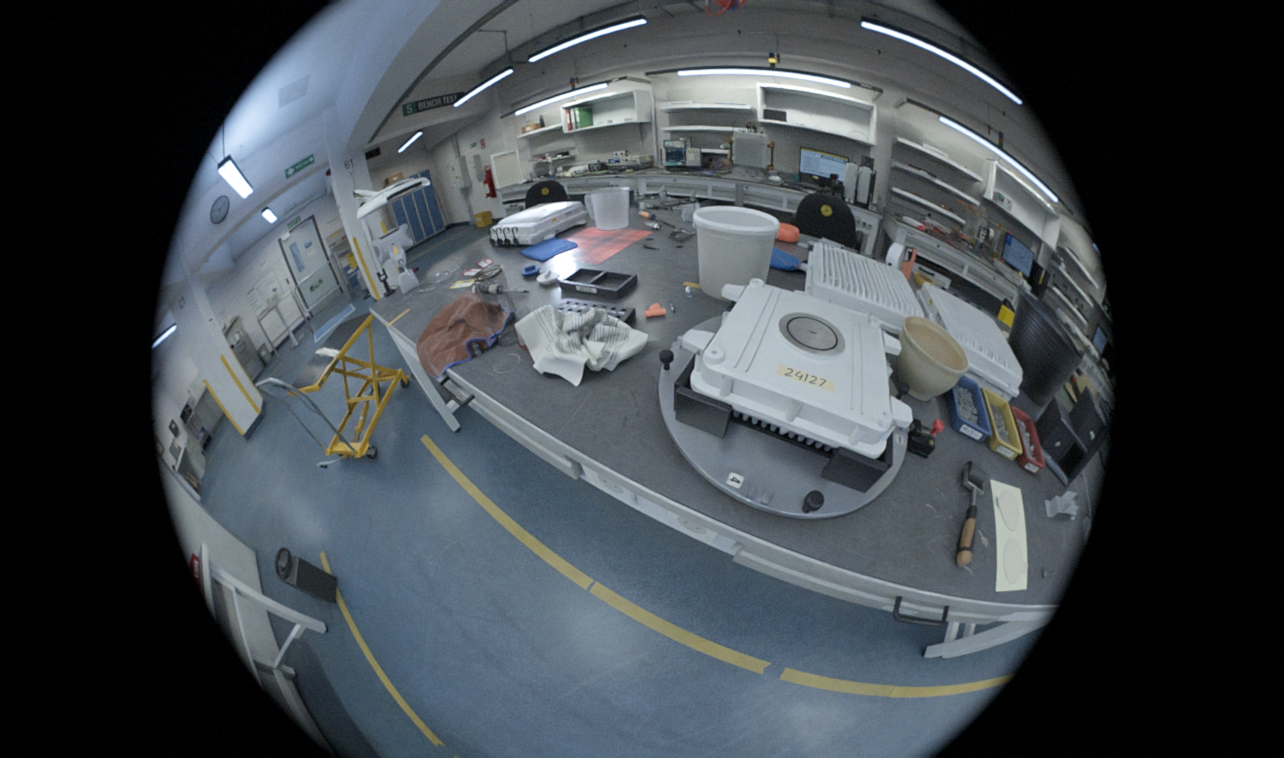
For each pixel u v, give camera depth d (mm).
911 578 202
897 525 259
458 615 826
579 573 992
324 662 390
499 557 1035
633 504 530
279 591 551
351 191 2143
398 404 1741
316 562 825
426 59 884
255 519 842
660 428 423
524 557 1040
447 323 660
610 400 469
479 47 1798
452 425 1482
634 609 880
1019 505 169
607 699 618
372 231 2684
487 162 4549
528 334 516
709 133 2617
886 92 1199
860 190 1674
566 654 752
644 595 918
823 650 629
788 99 1892
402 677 538
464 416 1621
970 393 359
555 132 3483
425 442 1489
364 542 1000
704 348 363
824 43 1129
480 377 536
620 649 768
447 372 583
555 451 521
